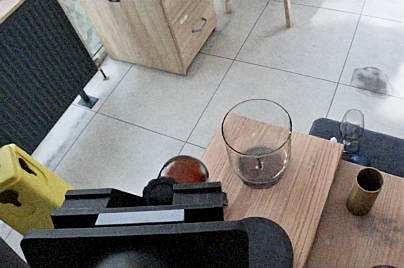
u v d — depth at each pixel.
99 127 1.891
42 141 1.912
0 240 0.071
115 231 0.147
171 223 0.152
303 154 0.632
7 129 1.534
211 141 0.685
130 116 1.894
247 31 2.122
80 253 0.148
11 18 1.392
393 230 0.556
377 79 1.735
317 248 0.565
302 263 0.524
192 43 1.919
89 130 1.892
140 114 1.889
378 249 0.544
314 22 2.064
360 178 0.554
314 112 1.690
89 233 0.146
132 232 0.146
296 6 2.181
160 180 0.246
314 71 1.841
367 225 0.570
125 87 2.033
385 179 0.610
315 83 1.793
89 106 1.993
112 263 0.137
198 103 1.858
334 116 1.656
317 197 0.580
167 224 0.149
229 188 0.620
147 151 1.739
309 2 2.183
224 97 1.849
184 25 1.792
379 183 0.530
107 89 2.052
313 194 0.585
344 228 0.575
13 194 0.792
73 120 1.959
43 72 1.626
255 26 2.136
